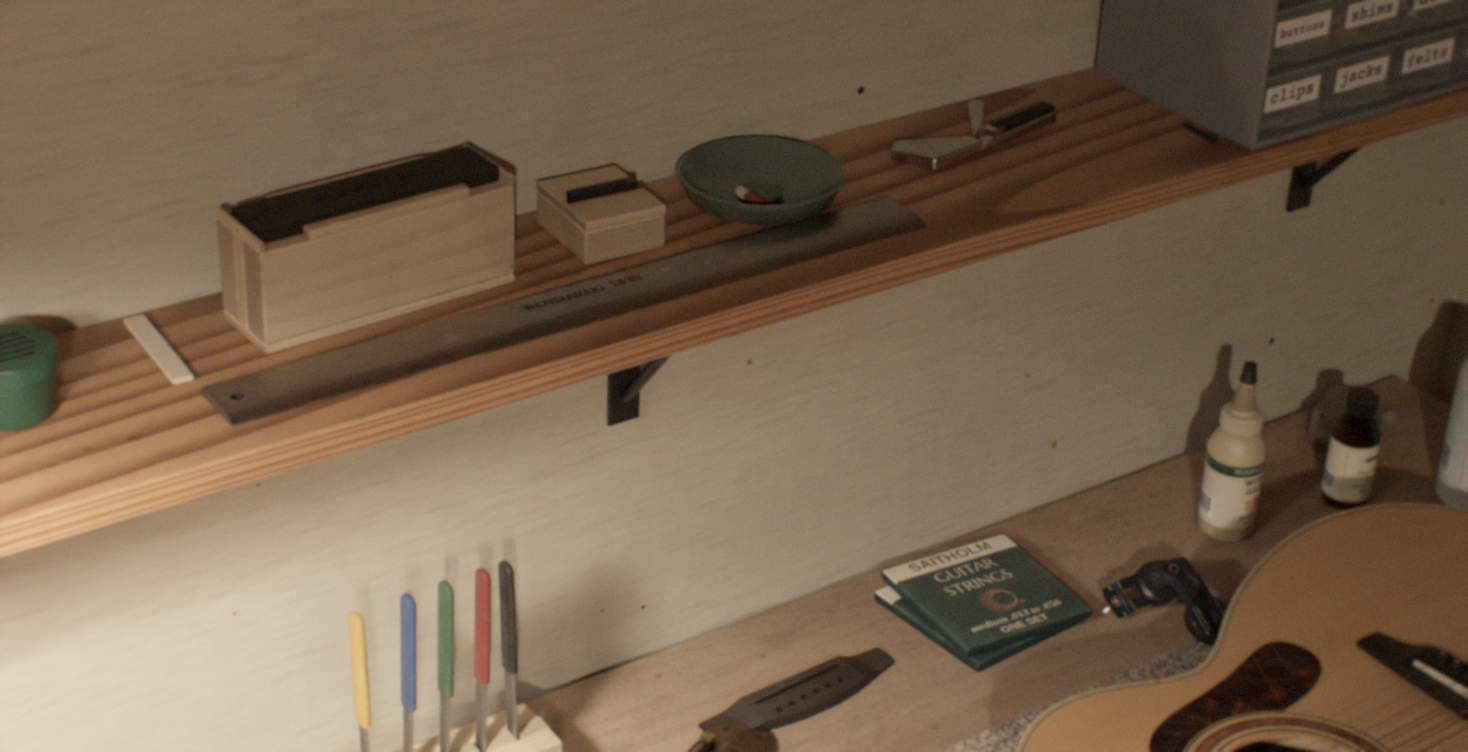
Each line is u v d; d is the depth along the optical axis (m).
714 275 1.423
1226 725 1.498
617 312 1.385
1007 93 1.684
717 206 1.477
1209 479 1.844
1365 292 2.043
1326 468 1.902
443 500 1.561
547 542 1.628
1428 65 1.693
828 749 1.625
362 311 1.358
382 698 1.603
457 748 1.533
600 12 1.469
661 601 1.715
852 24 1.589
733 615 1.764
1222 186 1.603
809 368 1.701
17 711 1.441
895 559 1.841
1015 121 1.611
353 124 1.402
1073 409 1.887
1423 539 1.670
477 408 1.320
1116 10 1.688
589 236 1.429
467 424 1.545
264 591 1.509
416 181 1.365
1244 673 1.540
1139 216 1.835
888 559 1.836
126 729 1.493
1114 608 1.757
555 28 1.455
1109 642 1.741
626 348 1.363
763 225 1.492
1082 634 1.749
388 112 1.412
